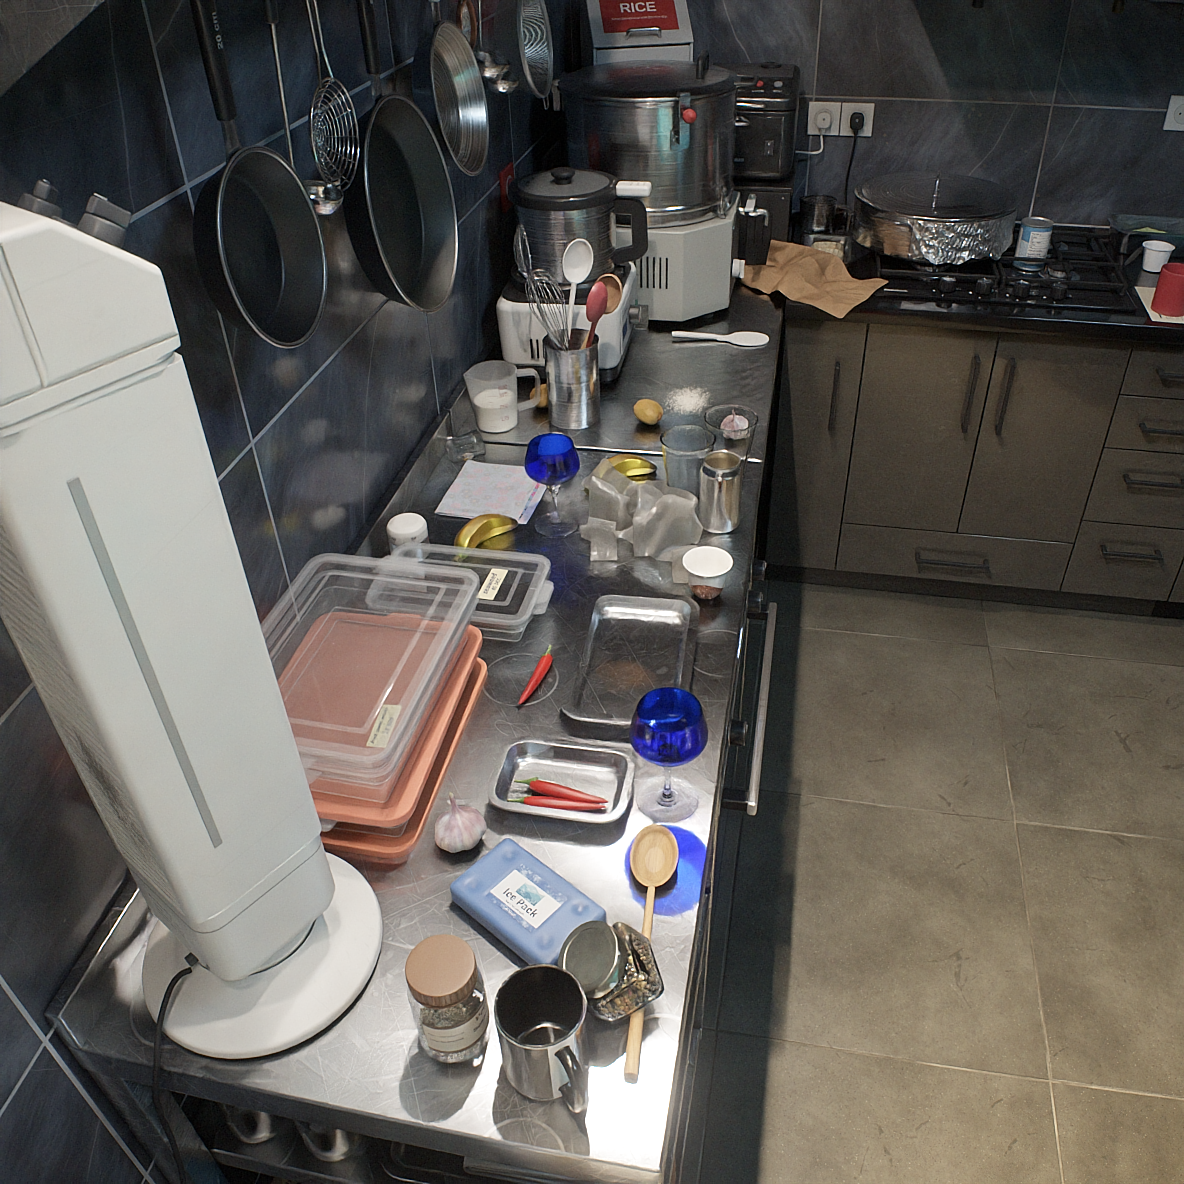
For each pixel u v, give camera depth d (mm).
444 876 1111
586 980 926
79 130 864
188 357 1067
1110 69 2440
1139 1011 1850
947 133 2611
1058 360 2319
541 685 1351
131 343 612
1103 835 2178
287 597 1345
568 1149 874
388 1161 1141
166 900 879
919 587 2855
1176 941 1962
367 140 1203
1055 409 2392
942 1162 1653
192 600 721
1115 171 2579
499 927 1026
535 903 1046
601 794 1197
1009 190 2474
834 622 2784
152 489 662
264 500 1259
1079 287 2355
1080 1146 1661
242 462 1198
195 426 671
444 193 1450
